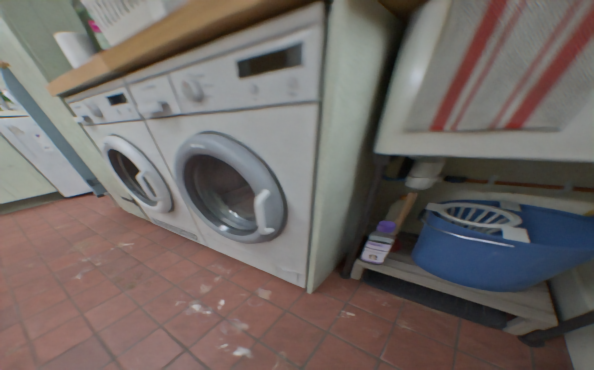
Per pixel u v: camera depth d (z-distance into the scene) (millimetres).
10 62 914
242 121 438
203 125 511
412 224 938
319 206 470
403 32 385
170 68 450
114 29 466
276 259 763
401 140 407
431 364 548
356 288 798
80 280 961
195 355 617
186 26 343
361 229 640
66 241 1307
